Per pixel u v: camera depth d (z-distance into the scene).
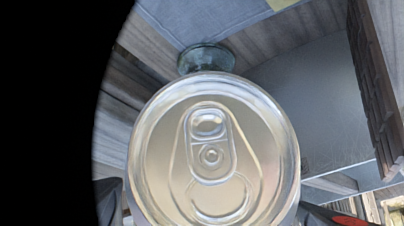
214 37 0.193
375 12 0.241
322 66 0.246
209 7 0.158
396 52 0.319
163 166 0.054
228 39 0.205
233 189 0.067
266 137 0.079
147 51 0.158
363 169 0.383
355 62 0.225
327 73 0.243
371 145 0.223
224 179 0.065
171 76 0.208
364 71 0.195
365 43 0.175
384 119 0.166
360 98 0.233
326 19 0.232
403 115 2.506
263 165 0.075
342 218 0.085
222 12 0.171
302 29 0.234
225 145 0.069
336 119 0.232
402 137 0.151
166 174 0.054
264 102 0.080
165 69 0.194
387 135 0.165
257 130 0.078
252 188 0.071
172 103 0.062
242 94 0.078
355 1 0.182
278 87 0.248
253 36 0.217
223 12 0.171
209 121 0.069
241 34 0.207
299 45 0.255
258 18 0.197
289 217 0.081
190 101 0.065
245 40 0.217
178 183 0.056
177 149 0.058
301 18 0.219
